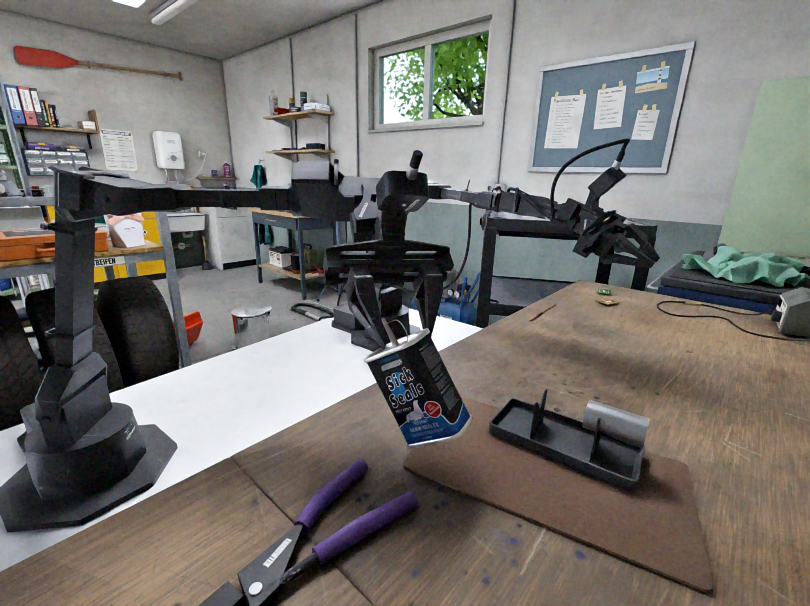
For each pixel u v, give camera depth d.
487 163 2.800
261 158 4.772
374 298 0.406
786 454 0.484
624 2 2.077
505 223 1.641
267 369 0.910
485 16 2.593
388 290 1.064
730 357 0.752
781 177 1.499
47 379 0.502
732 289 1.077
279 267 4.290
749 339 0.843
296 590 0.311
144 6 3.332
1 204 1.769
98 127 3.969
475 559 0.340
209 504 0.389
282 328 3.191
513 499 0.400
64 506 0.517
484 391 0.609
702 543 0.356
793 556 0.351
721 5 1.836
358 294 0.402
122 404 0.618
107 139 4.227
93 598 0.301
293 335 1.105
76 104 3.985
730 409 0.578
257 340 2.642
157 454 0.616
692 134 2.007
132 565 0.327
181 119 4.706
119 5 3.325
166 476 0.584
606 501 0.400
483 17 2.610
